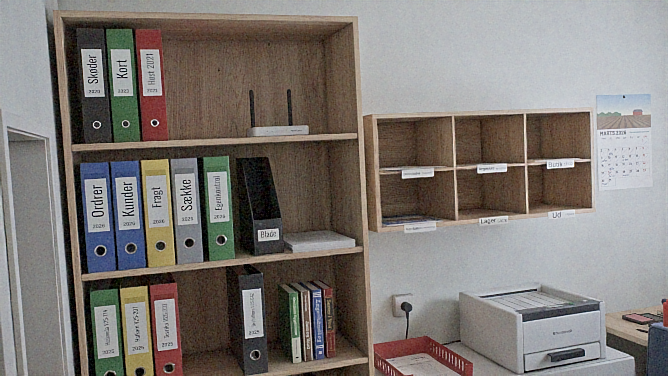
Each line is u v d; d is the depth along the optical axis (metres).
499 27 2.485
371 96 2.328
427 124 2.284
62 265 1.650
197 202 1.832
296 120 2.222
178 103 2.092
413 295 2.423
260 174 2.155
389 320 2.396
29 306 1.489
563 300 2.329
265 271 2.214
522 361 2.081
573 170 2.387
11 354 0.912
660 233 2.794
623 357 2.203
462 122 2.447
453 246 2.468
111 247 1.763
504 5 2.487
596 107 2.651
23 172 1.471
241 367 1.940
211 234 1.845
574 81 2.610
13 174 1.465
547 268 2.613
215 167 1.839
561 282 2.638
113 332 1.776
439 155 2.210
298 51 2.212
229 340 2.185
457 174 2.451
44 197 1.488
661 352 1.952
